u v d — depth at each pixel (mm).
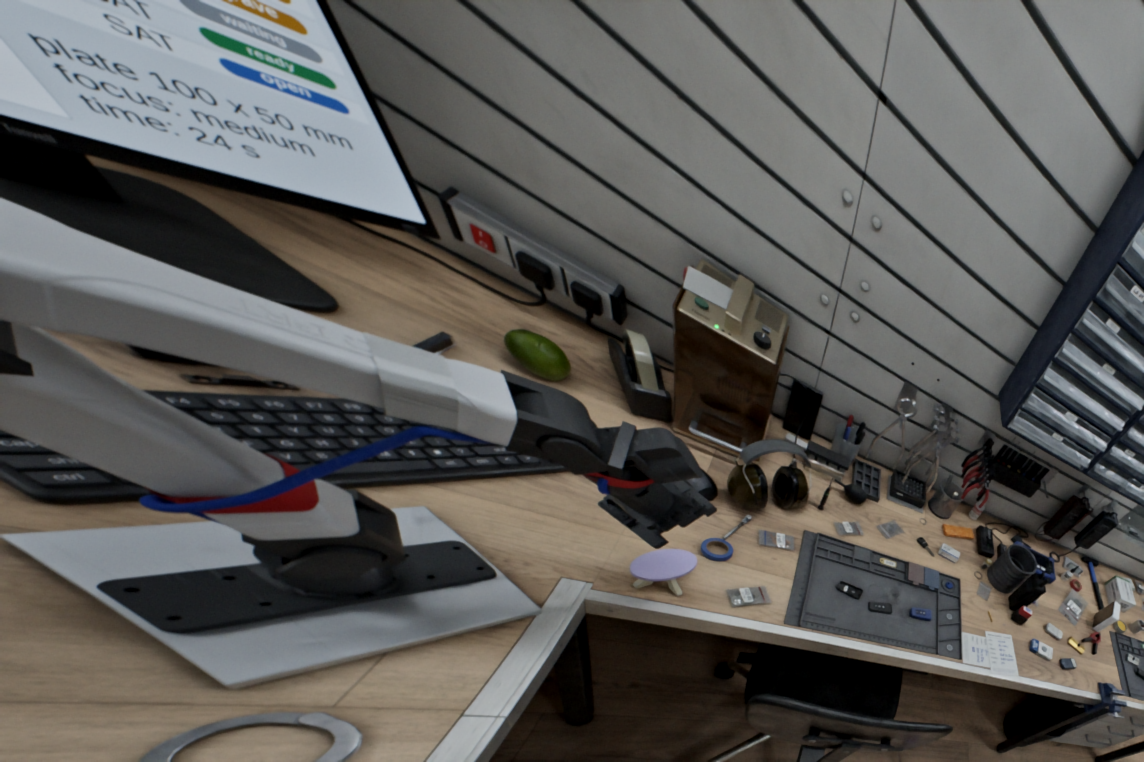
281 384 826
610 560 904
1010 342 1171
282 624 691
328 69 816
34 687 626
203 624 663
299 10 786
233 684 657
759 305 1045
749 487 1044
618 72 860
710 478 1064
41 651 637
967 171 931
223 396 777
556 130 911
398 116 922
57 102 762
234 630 676
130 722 632
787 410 1266
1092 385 1132
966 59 842
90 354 765
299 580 681
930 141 902
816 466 1261
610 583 885
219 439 560
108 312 453
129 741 627
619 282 1067
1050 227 1001
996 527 1670
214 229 882
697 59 845
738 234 996
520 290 1091
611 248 1024
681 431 1108
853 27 819
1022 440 1412
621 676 1505
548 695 1407
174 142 803
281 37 790
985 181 943
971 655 1287
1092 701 1539
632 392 1033
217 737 645
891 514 1382
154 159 806
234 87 796
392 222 918
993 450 1435
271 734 658
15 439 689
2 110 755
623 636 1559
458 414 550
